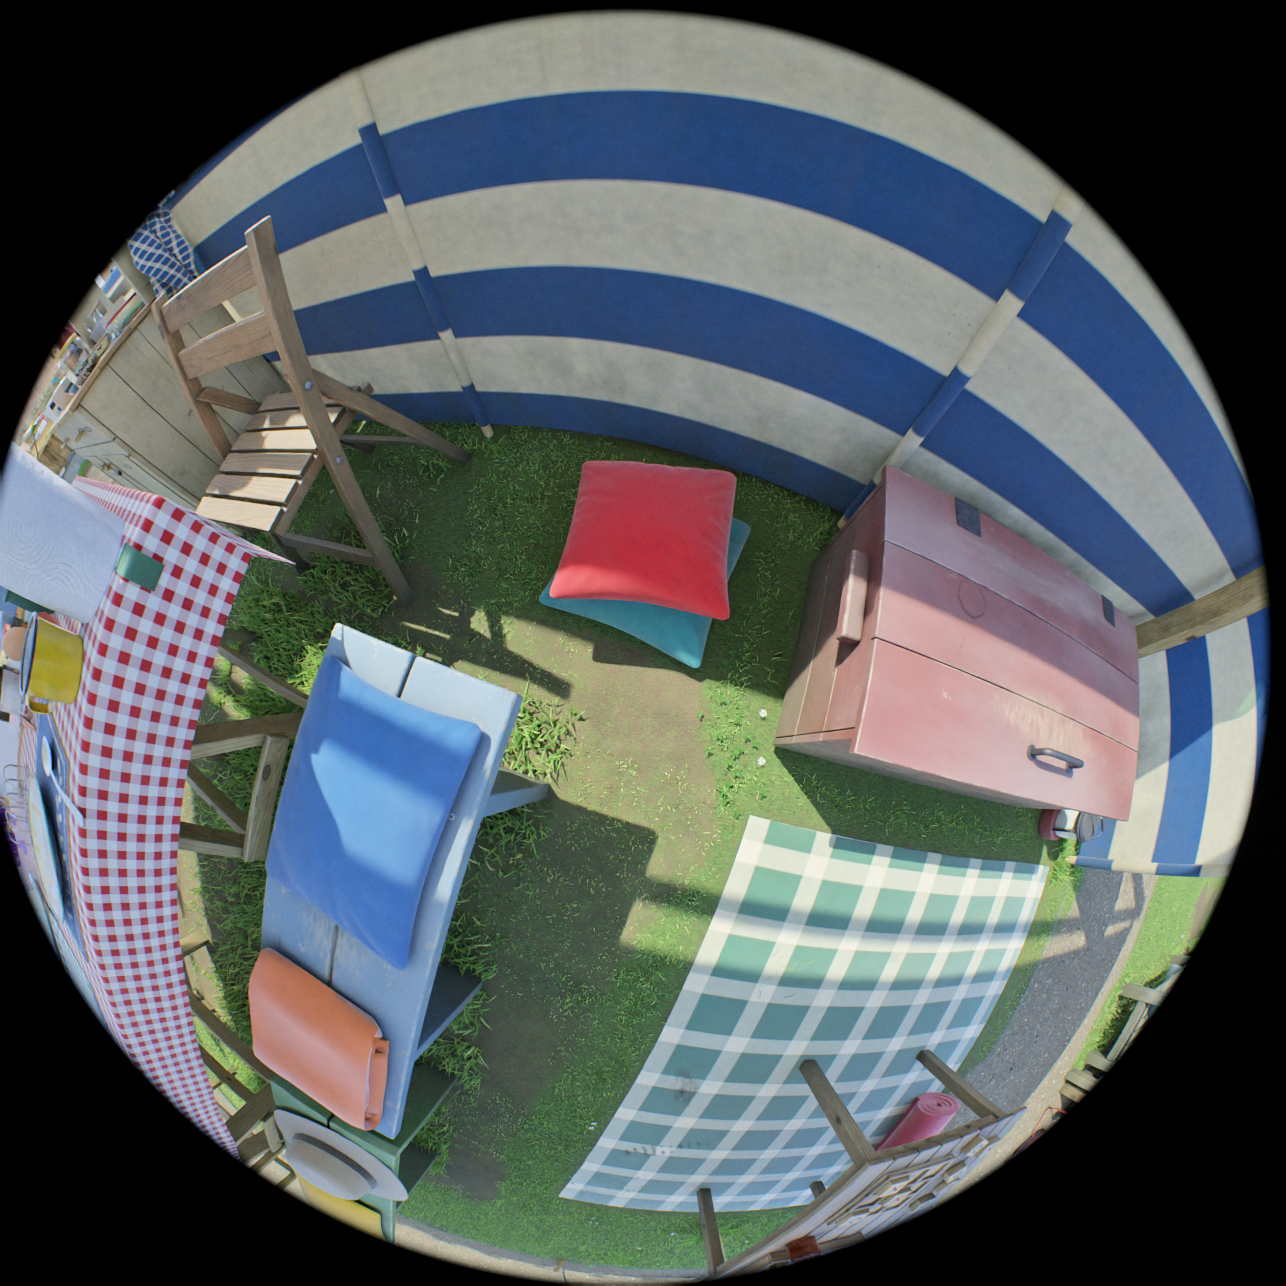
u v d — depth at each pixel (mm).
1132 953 508
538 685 912
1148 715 566
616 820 839
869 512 631
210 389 475
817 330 531
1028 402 404
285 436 587
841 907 767
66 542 126
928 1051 599
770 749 867
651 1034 704
